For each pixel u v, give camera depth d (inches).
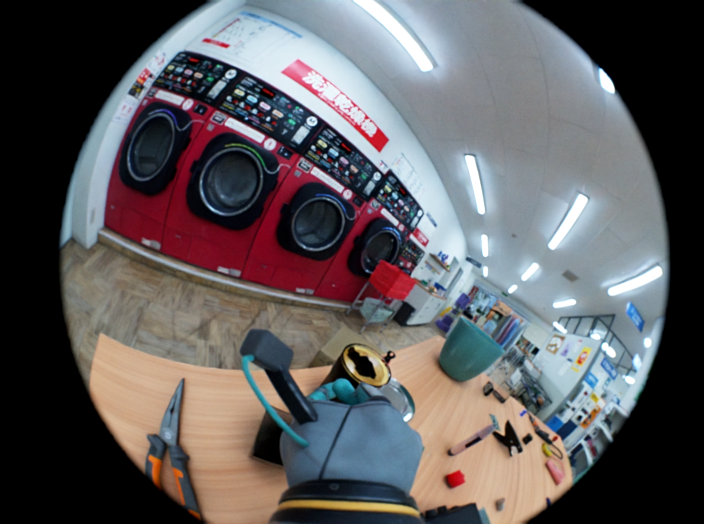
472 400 16.79
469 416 12.86
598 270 22.99
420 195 87.75
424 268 132.57
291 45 16.27
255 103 25.70
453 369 21.35
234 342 32.88
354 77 35.44
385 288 76.23
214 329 30.91
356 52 24.68
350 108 43.43
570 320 76.72
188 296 30.83
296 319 60.99
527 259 89.54
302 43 17.20
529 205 49.64
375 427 2.19
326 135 44.73
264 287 59.42
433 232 114.63
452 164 69.71
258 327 44.25
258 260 53.72
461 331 23.13
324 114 40.82
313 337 57.40
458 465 5.24
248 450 3.13
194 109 14.06
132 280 13.28
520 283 139.85
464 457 6.15
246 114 26.40
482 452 6.42
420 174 79.86
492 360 18.27
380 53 23.22
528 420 11.61
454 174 76.95
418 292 121.73
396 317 121.56
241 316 42.78
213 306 36.72
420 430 9.65
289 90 29.28
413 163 73.44
